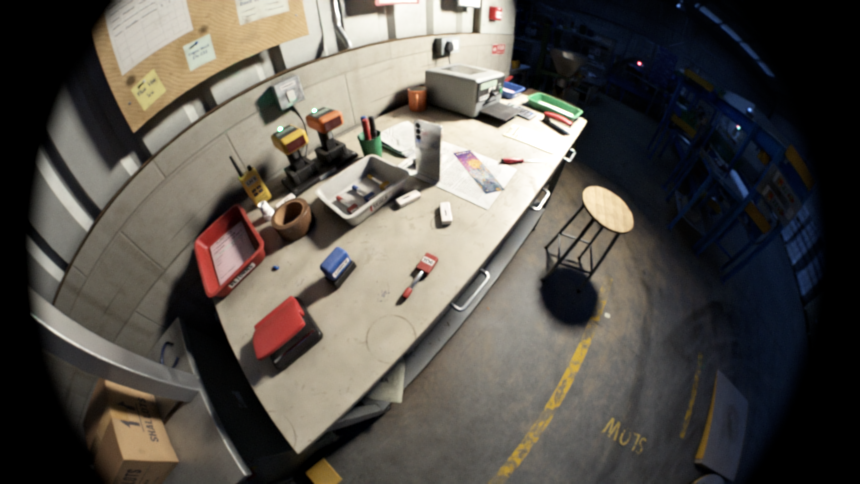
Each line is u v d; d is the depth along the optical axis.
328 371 0.350
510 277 1.442
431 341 0.996
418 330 0.394
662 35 4.999
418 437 0.936
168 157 0.351
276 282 0.449
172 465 0.193
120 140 0.219
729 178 0.984
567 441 0.846
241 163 0.562
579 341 1.170
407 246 0.495
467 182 0.607
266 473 0.448
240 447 0.340
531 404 0.999
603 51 2.861
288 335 0.314
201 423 0.313
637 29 5.953
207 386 0.414
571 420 0.913
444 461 0.857
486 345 1.207
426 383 1.100
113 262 0.275
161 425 0.257
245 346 0.363
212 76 0.363
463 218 0.536
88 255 0.183
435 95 0.856
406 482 0.790
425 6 0.723
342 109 0.745
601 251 1.531
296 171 0.586
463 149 0.703
